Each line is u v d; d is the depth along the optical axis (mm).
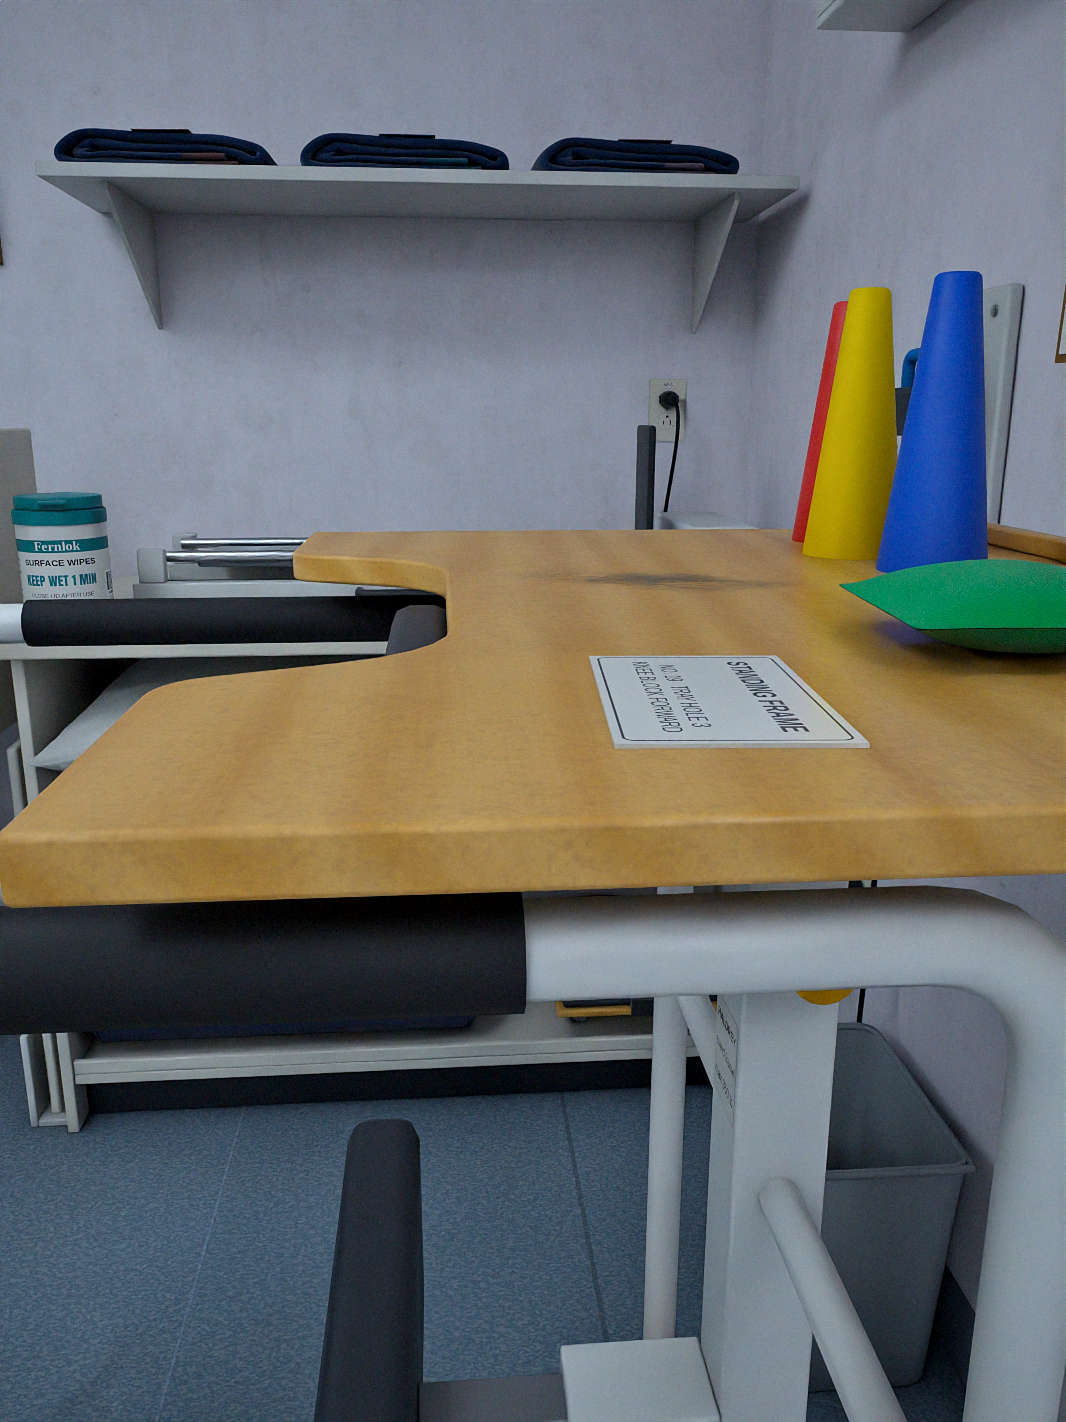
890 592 483
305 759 324
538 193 1790
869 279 1545
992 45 1194
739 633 513
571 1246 1535
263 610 897
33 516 1529
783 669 433
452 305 2058
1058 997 353
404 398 2093
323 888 276
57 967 322
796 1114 692
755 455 2117
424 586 761
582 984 339
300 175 1691
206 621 893
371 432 2104
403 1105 1848
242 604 899
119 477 2087
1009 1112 381
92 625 886
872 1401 544
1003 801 290
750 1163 698
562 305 2074
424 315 2058
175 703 387
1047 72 1089
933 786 301
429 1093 1866
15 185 1948
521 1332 1391
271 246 2007
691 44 1978
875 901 351
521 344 2085
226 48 1921
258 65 1931
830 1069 685
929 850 287
